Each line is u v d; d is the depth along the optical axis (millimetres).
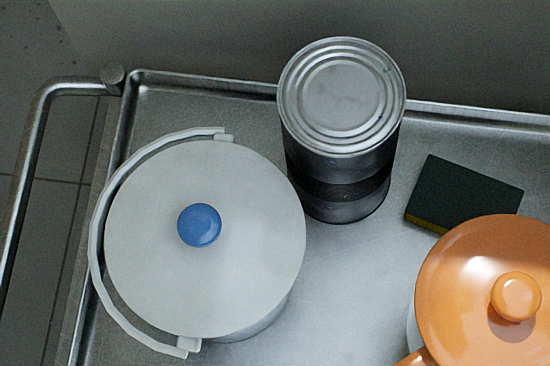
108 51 1003
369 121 727
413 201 880
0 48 1847
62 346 881
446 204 877
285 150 810
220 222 727
